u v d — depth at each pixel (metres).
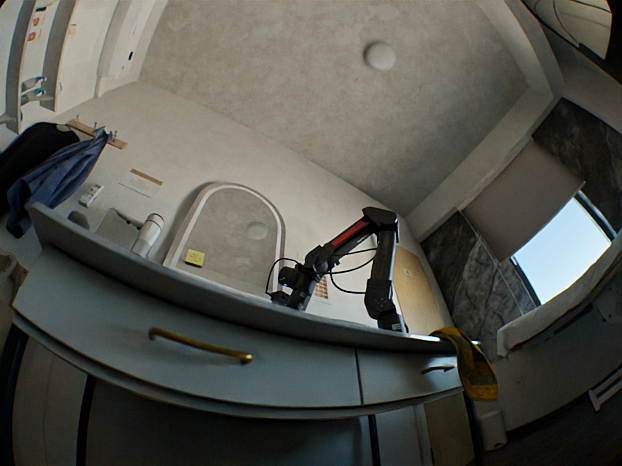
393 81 1.806
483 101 1.834
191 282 0.247
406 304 1.588
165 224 0.935
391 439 0.796
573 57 0.806
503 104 1.809
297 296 0.609
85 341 0.163
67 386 0.310
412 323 1.473
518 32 0.958
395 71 1.735
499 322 1.500
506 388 1.153
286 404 0.265
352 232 0.692
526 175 1.607
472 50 1.457
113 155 0.946
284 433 0.634
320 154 2.358
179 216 1.012
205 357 0.253
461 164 2.399
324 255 0.661
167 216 0.968
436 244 2.500
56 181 0.531
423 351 0.508
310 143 2.267
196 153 1.393
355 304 1.332
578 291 0.645
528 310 1.293
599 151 0.822
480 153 2.167
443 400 1.103
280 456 0.559
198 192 1.187
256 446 0.552
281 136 2.198
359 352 0.402
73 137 0.744
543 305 0.840
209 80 1.728
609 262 0.482
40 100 0.487
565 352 0.834
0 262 0.275
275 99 1.928
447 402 1.107
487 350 1.483
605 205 0.779
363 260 1.706
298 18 1.400
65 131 0.708
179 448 0.418
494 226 1.841
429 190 2.705
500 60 1.451
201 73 1.667
